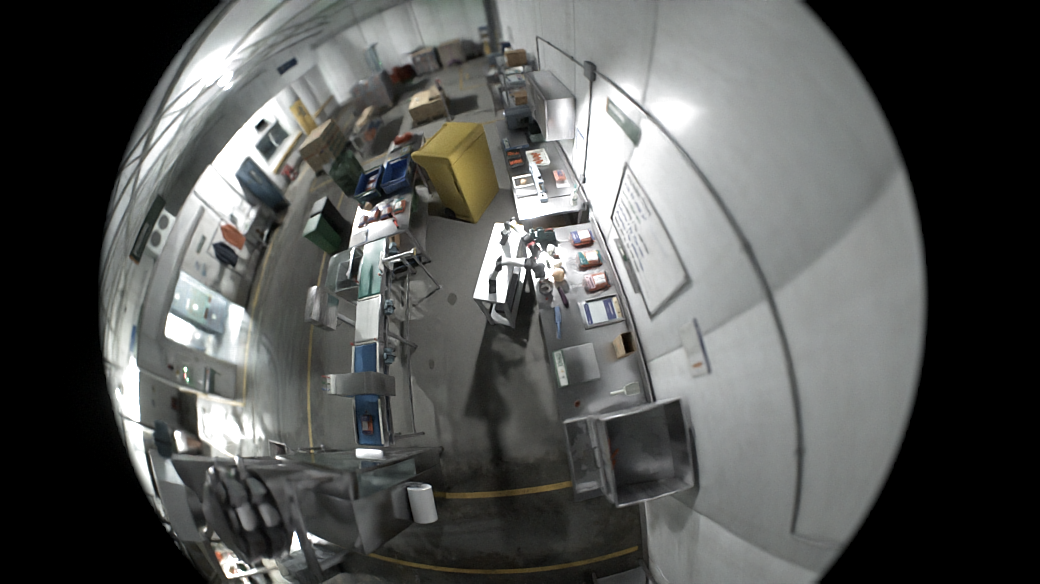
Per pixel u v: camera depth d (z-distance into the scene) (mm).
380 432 2004
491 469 2522
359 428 2032
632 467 1458
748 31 201
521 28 2629
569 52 1591
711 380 1014
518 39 3101
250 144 3840
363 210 3211
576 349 2002
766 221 548
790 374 479
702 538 824
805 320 429
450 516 2309
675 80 702
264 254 4750
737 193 655
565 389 1956
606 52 1089
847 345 241
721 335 922
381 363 2319
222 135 5495
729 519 649
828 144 181
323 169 5456
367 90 5694
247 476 607
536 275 2143
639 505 2078
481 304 2565
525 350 3023
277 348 3522
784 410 498
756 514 472
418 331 3288
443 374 3026
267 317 3862
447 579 1888
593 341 2074
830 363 307
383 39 6196
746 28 198
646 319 1773
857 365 189
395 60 7411
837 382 265
